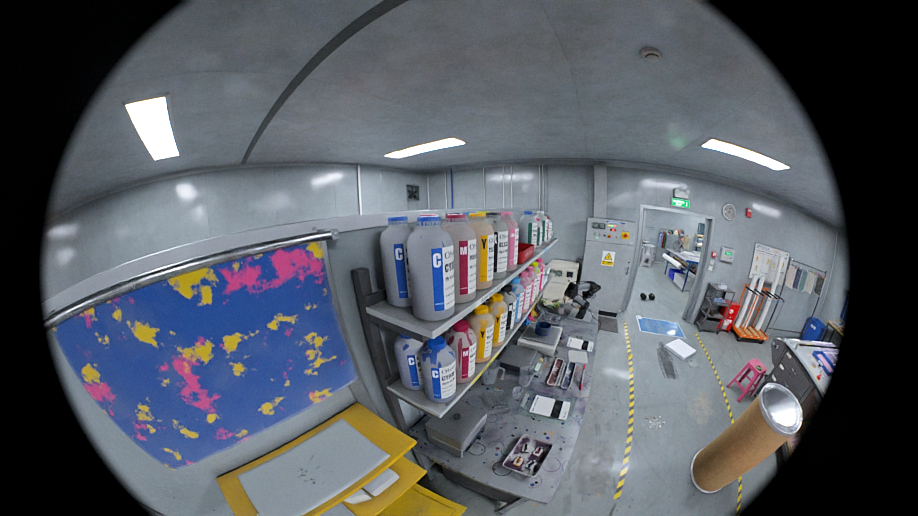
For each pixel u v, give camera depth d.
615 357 2.191
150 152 0.524
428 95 1.204
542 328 1.394
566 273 3.272
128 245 0.812
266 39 0.294
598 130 1.547
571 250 3.621
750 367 0.707
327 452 0.376
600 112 1.161
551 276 1.625
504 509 0.653
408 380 0.589
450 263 0.426
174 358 0.164
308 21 0.287
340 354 0.458
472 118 1.669
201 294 0.216
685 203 2.148
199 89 0.361
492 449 0.700
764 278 1.172
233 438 0.219
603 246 2.999
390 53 0.663
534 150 2.681
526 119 1.600
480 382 1.145
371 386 0.639
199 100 0.445
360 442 0.429
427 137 2.235
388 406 0.718
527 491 0.463
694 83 0.320
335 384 0.450
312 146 2.001
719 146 0.764
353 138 2.003
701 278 2.249
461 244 0.478
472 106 1.404
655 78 0.480
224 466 0.198
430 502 0.648
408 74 0.899
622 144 1.757
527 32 0.467
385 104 1.294
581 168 3.061
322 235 0.382
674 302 3.307
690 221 5.277
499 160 3.519
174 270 0.171
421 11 0.364
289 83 0.719
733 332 1.736
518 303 0.948
